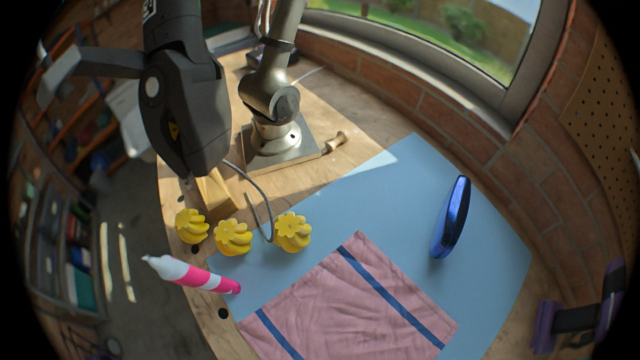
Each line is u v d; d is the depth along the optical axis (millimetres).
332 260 279
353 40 519
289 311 234
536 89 217
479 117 312
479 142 338
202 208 321
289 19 222
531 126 215
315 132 433
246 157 367
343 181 359
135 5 689
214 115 165
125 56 77
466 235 297
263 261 275
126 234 1073
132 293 819
